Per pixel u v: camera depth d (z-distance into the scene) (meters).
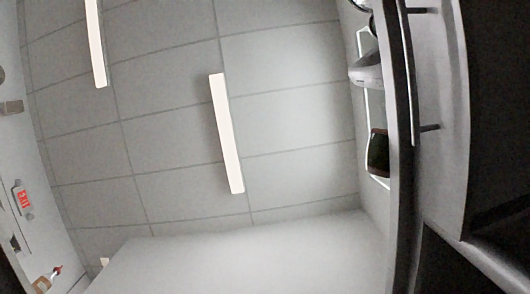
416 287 0.394
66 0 2.089
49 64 2.226
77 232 2.645
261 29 2.228
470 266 0.433
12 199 1.923
